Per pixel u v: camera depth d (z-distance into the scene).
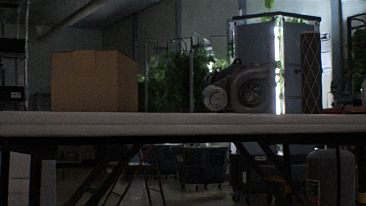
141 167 4.415
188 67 6.539
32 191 1.106
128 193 6.213
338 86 5.623
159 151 7.914
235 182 5.349
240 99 1.650
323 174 2.125
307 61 1.598
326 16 5.899
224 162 6.628
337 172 2.069
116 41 11.435
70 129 1.029
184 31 8.794
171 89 6.527
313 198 2.154
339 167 2.068
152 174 8.003
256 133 1.243
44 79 11.495
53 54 1.154
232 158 5.329
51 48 11.591
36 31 11.443
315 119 1.328
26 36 4.668
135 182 7.557
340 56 5.653
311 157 2.173
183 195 6.002
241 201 5.428
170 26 9.235
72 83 1.147
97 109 1.139
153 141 1.162
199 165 6.526
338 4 5.676
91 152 11.936
